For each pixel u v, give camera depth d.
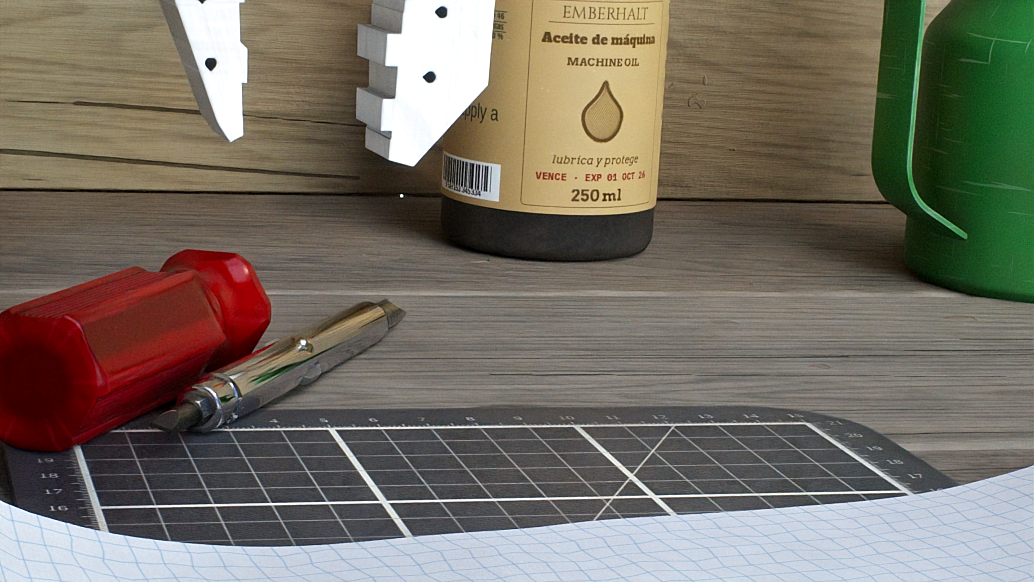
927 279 0.677
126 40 0.742
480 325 0.586
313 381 0.519
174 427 0.440
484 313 0.600
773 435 0.485
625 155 0.672
